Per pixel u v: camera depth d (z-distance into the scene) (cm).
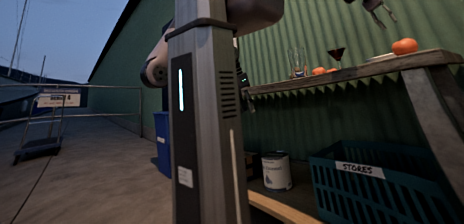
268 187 96.0
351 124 113.6
